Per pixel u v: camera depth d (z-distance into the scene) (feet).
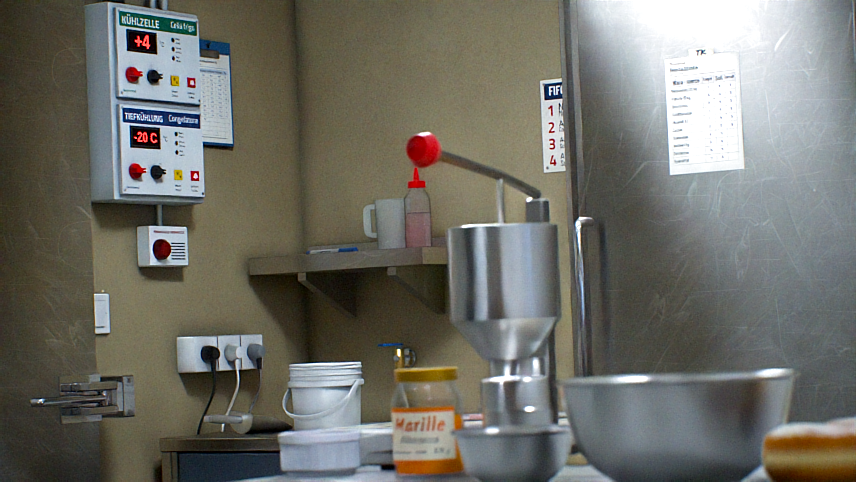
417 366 16.405
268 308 16.635
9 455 13.862
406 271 15.868
